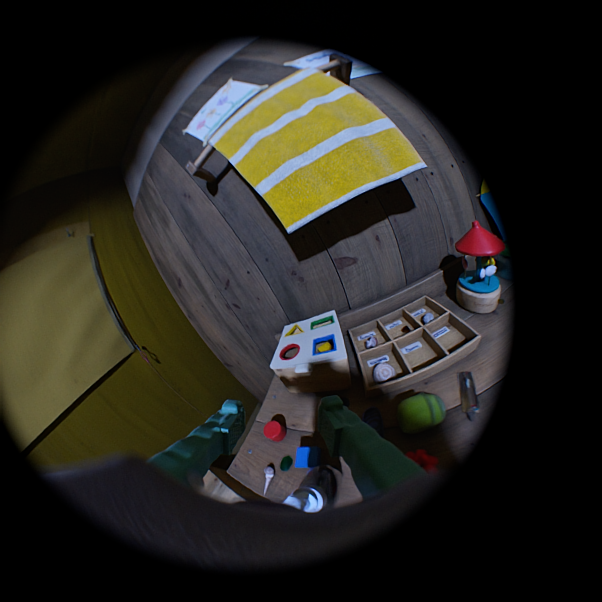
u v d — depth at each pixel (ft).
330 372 0.547
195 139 0.597
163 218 1.420
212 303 1.723
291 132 0.258
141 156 1.061
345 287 0.846
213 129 0.482
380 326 0.621
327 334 0.676
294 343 0.823
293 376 0.701
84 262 0.969
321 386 0.628
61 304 0.591
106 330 1.151
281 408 0.722
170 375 1.768
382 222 0.452
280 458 0.368
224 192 0.911
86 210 0.875
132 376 1.282
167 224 1.439
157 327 1.924
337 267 0.815
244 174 0.532
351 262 0.736
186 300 2.046
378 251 0.571
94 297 1.087
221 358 2.434
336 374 0.533
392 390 0.292
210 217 1.114
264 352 1.693
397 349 0.384
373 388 0.356
